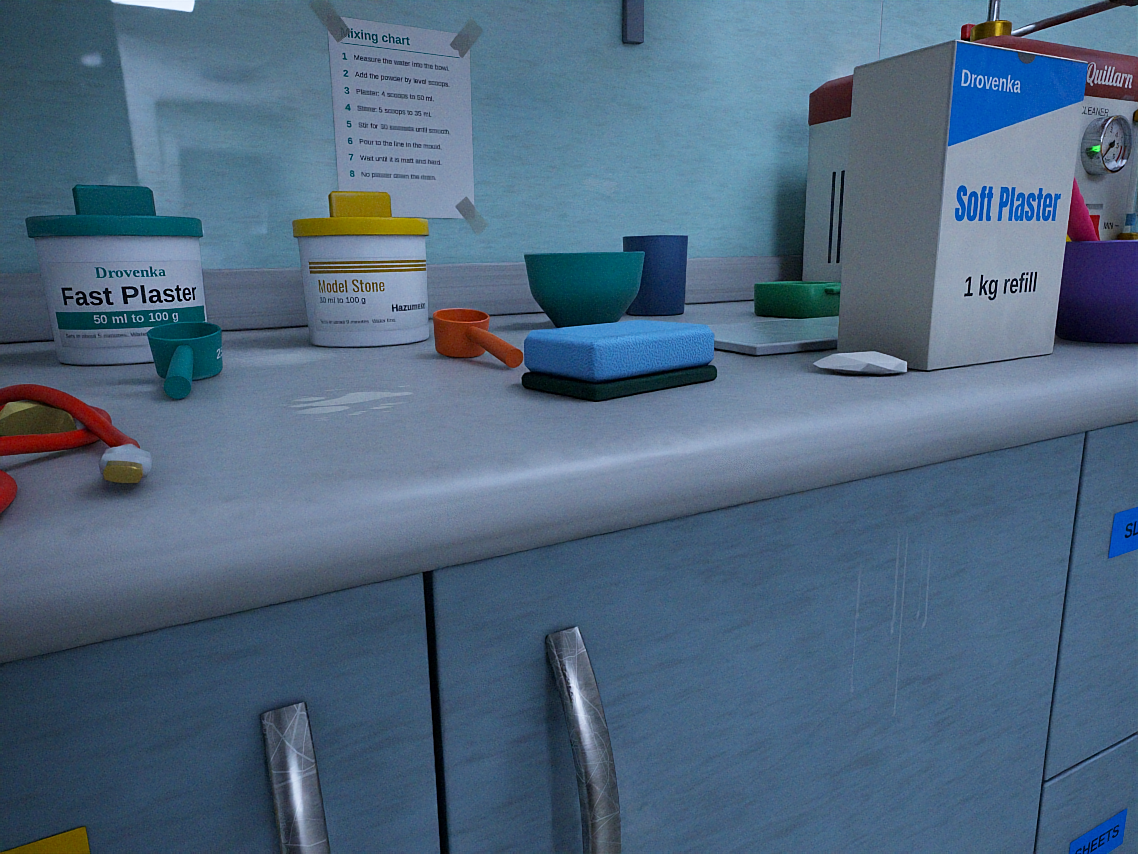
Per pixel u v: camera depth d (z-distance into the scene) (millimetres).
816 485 329
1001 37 762
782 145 1048
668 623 325
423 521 241
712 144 995
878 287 448
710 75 974
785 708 370
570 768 314
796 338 530
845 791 404
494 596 283
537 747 304
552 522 264
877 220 443
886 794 422
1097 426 424
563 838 319
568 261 657
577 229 926
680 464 287
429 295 838
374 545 234
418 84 806
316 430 312
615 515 276
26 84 658
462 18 817
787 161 1057
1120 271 498
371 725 269
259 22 730
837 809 403
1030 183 441
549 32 865
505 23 840
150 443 295
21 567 195
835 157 939
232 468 258
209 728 243
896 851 436
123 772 233
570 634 297
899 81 420
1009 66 414
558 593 296
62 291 506
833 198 948
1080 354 481
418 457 267
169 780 240
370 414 342
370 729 269
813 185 975
